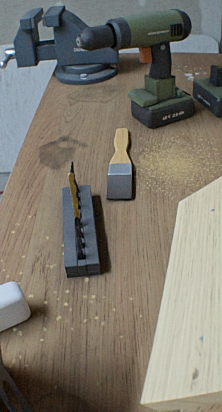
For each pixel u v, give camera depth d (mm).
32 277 480
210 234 286
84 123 776
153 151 682
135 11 1695
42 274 483
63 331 418
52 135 746
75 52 909
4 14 1697
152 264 487
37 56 933
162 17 614
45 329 421
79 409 345
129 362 385
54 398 355
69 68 936
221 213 292
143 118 739
